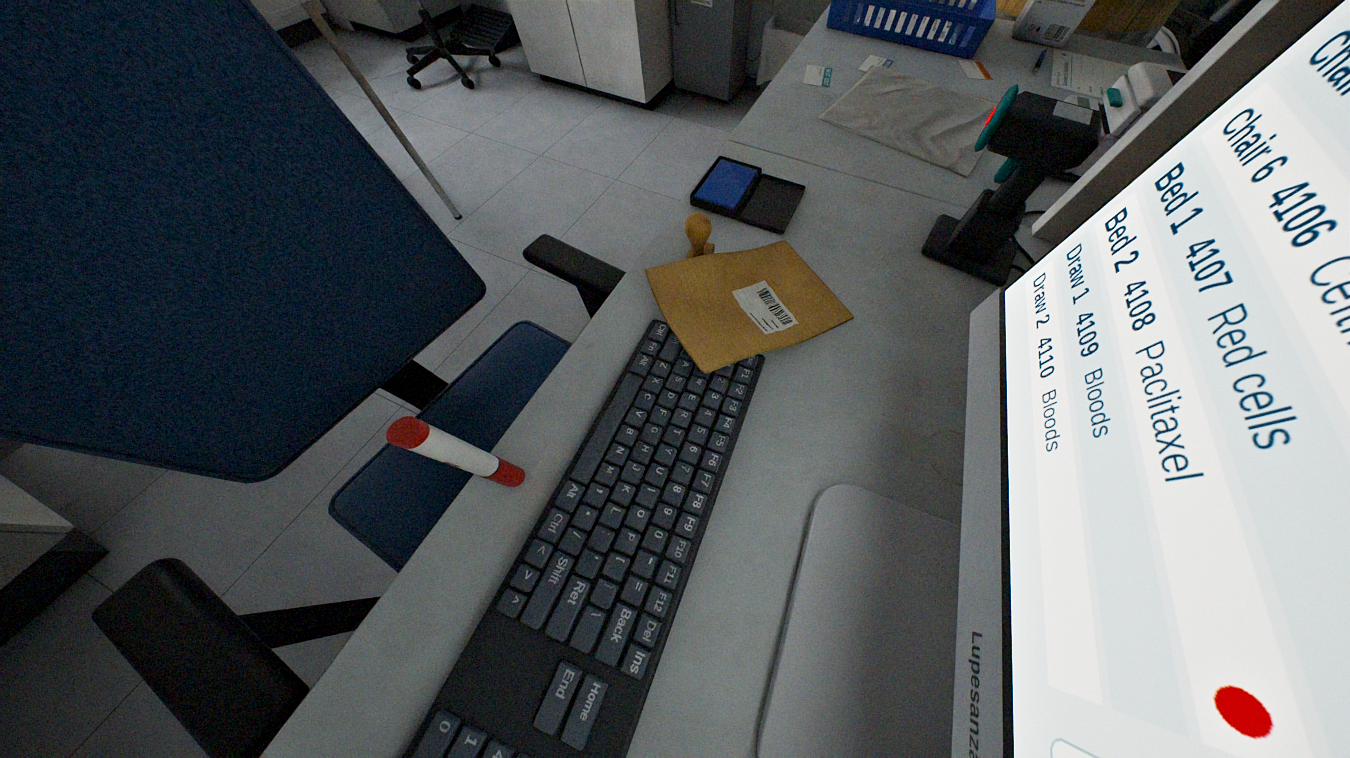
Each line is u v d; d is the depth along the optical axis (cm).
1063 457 16.4
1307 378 10.0
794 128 60.2
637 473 29.9
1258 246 12.1
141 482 98.3
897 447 33.8
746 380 34.6
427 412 64.1
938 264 45.9
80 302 30.8
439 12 237.9
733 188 49.5
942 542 28.9
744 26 186.2
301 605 86.6
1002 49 79.4
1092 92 70.8
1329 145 11.3
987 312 27.2
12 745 73.4
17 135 26.2
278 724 29.3
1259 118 13.5
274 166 37.4
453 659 25.0
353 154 42.2
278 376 43.9
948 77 71.7
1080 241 20.3
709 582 27.9
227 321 38.6
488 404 64.9
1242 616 9.6
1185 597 10.8
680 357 35.7
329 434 106.8
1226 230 13.2
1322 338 9.9
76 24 26.4
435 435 20.3
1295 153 12.0
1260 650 9.1
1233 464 10.8
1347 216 10.3
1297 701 8.3
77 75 27.1
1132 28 88.1
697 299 39.3
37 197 27.7
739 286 41.7
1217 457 11.2
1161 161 17.0
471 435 61.8
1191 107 34.4
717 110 205.1
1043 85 71.7
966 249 44.4
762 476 32.0
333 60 215.1
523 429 33.2
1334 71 11.8
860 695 24.1
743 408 33.7
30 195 27.4
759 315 40.1
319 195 41.2
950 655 25.3
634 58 177.2
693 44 187.4
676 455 31.3
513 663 24.1
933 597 27.0
